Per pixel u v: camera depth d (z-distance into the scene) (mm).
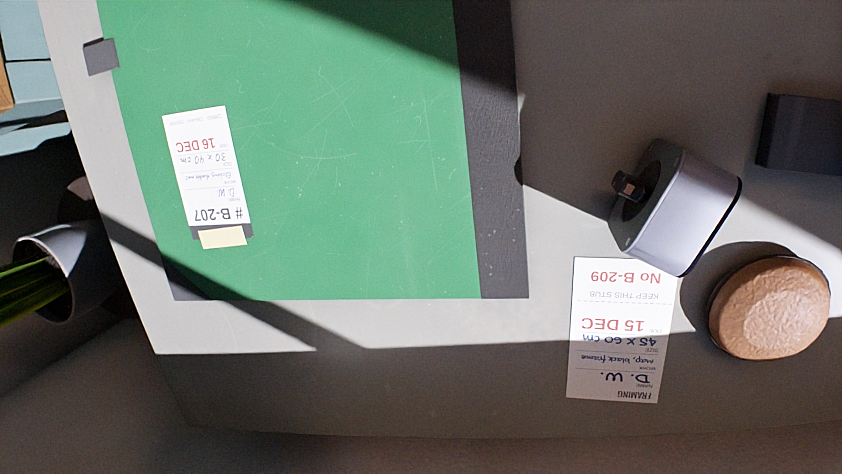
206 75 324
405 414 396
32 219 848
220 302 405
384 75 294
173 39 321
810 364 295
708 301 300
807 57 238
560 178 298
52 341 860
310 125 317
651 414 339
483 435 383
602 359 333
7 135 756
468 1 267
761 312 268
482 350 355
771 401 312
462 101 287
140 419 608
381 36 286
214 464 495
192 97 332
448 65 282
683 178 217
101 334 967
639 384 332
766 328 270
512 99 280
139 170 367
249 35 306
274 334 401
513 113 282
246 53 311
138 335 921
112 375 758
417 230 324
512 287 321
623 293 312
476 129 291
